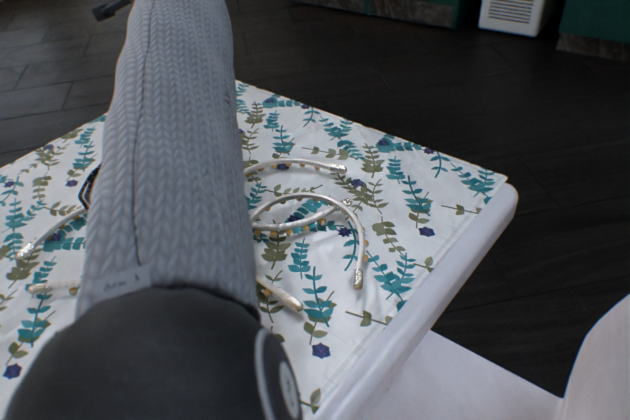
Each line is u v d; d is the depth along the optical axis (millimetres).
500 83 2242
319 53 2617
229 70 391
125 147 282
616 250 1472
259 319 248
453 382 734
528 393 722
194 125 299
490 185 573
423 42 2618
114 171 276
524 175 1757
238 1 3296
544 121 1994
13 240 567
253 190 600
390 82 2327
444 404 712
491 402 713
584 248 1487
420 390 726
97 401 165
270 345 208
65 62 2786
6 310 491
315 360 423
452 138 1957
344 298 469
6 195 631
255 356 194
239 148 337
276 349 214
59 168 666
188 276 235
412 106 2156
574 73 2256
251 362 191
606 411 499
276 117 720
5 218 597
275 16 3049
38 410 171
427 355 762
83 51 2880
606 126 1936
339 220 549
